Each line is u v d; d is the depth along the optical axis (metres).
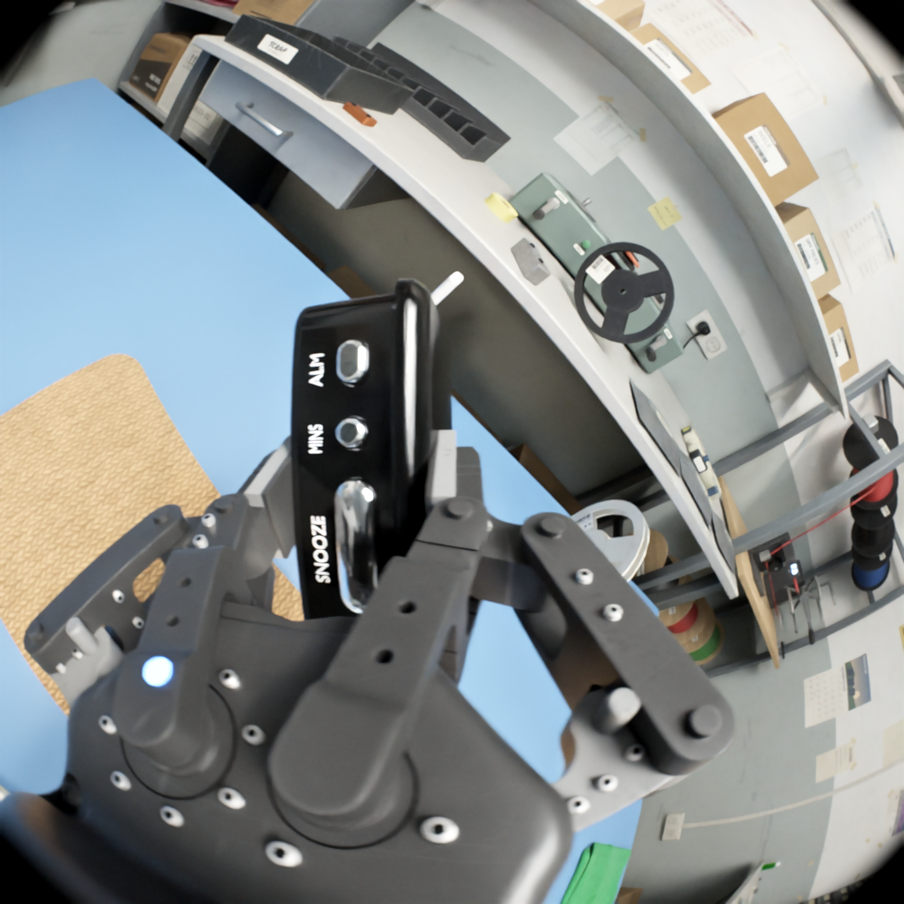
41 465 0.172
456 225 0.465
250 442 0.331
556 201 0.642
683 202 0.791
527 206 0.682
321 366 0.105
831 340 0.657
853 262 0.622
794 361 0.920
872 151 0.329
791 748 0.870
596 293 0.756
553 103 0.724
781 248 0.602
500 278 0.497
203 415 0.306
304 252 0.998
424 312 0.102
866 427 0.714
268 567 0.091
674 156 0.715
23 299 0.175
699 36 0.409
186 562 0.059
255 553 0.086
